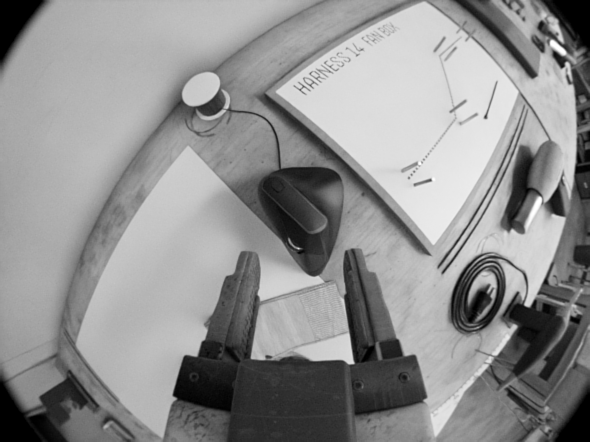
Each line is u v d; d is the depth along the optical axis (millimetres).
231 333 88
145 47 130
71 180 158
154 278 234
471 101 213
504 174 221
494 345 224
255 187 232
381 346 77
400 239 229
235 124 233
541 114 219
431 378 227
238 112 233
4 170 57
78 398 209
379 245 229
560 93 213
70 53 65
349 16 230
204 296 232
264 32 234
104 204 240
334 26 230
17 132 57
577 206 1054
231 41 211
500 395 1081
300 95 219
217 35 186
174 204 233
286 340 226
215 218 232
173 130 235
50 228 154
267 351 214
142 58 138
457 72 214
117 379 237
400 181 216
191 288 233
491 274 225
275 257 230
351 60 217
